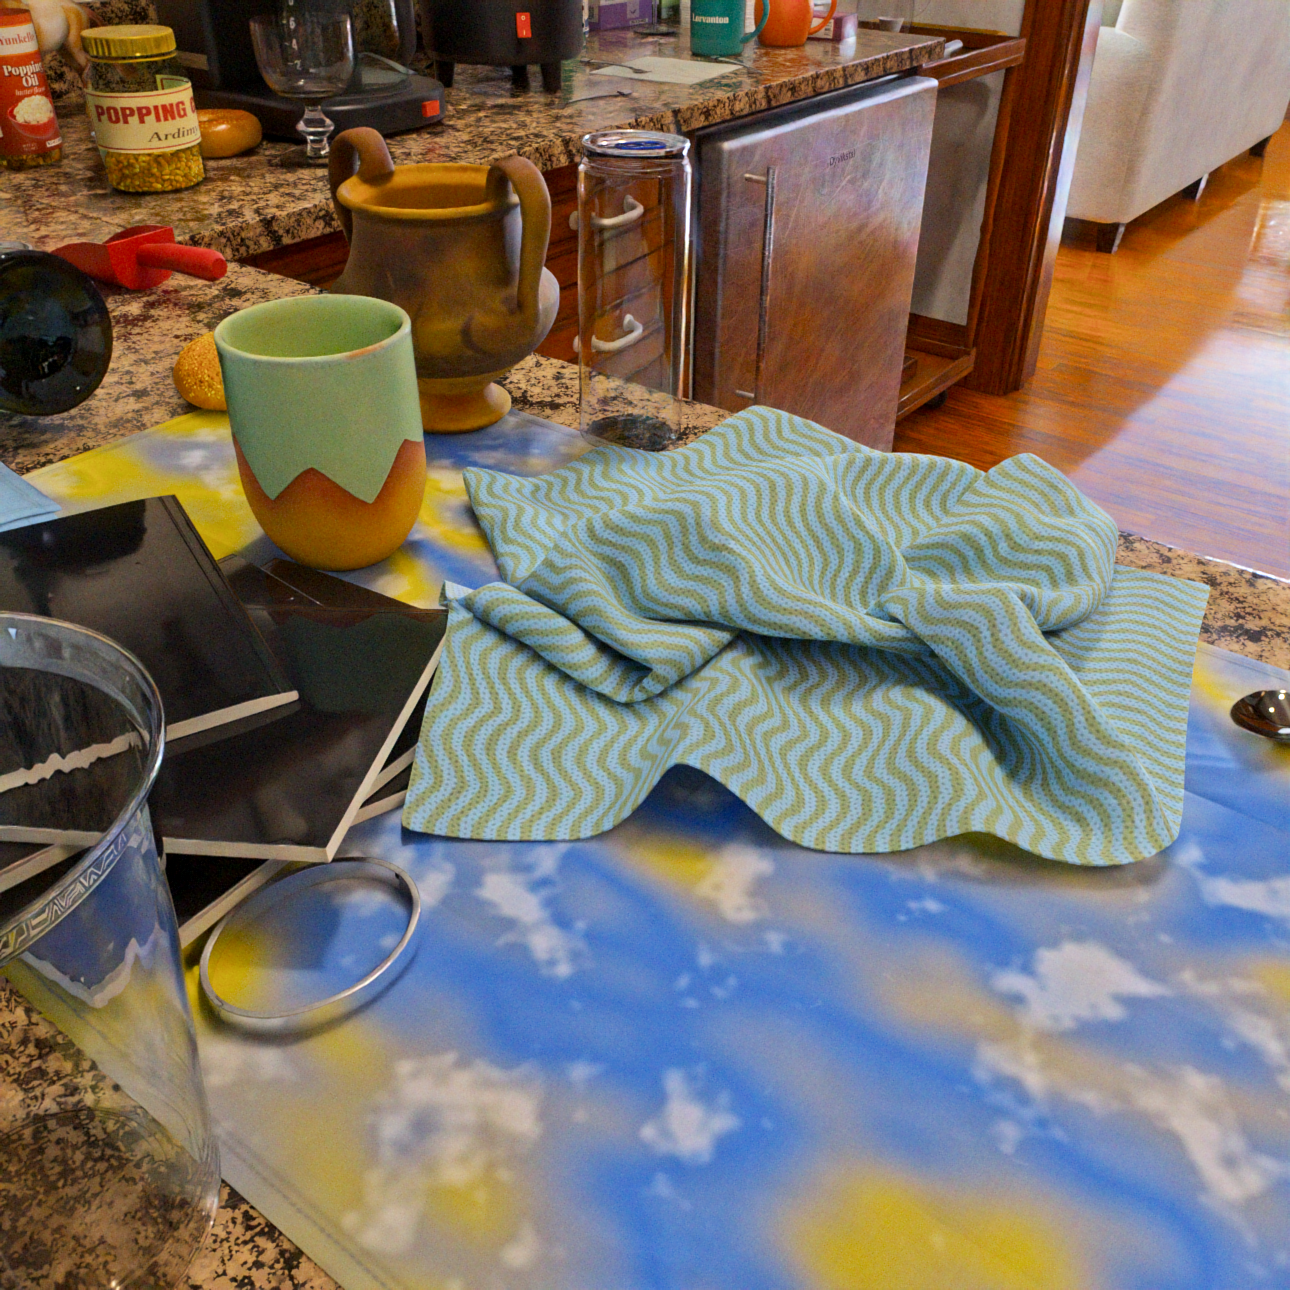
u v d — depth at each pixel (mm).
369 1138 329
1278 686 501
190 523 566
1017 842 405
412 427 546
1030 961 380
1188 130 4126
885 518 594
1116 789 418
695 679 488
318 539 546
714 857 417
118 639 472
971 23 2727
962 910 398
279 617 493
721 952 383
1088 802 424
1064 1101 339
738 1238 306
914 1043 355
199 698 433
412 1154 325
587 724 475
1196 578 573
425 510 623
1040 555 541
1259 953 383
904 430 2892
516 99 1511
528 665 490
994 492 572
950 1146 327
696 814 435
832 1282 297
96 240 1011
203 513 619
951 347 2942
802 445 668
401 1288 295
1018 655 442
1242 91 4480
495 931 389
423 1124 332
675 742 428
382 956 381
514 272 653
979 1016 363
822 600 490
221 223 1054
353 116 1283
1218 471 2720
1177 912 398
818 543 540
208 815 386
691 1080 344
